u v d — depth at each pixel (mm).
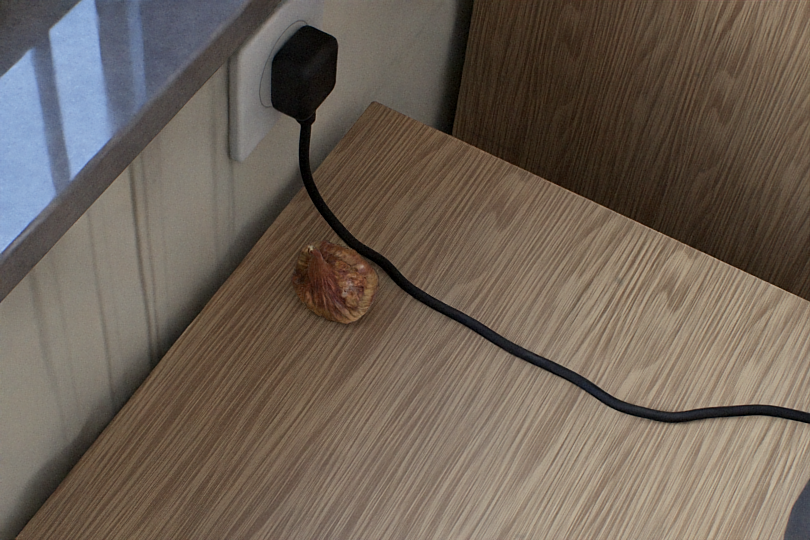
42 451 740
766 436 791
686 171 1027
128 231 714
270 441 762
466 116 1099
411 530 739
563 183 1099
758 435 791
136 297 760
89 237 678
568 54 1003
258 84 754
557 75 1023
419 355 803
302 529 734
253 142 784
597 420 788
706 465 777
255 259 832
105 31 650
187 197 761
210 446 758
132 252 729
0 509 726
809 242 1017
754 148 980
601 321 828
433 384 792
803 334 835
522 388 796
